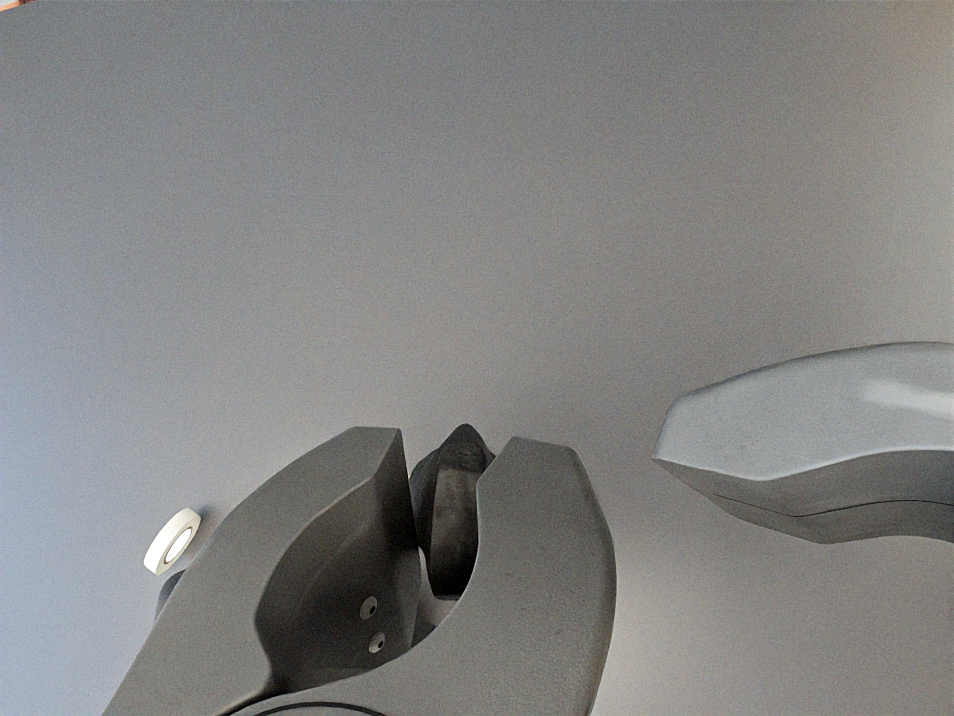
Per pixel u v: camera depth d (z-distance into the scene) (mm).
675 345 385
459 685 74
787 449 85
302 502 112
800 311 393
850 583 341
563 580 92
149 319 383
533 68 442
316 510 109
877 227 414
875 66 464
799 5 480
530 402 373
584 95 436
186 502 352
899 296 399
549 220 407
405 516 154
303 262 396
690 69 448
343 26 453
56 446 357
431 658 78
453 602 340
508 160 419
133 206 407
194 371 375
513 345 383
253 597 88
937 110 454
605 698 324
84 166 417
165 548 300
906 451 69
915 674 321
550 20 457
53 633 322
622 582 344
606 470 363
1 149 423
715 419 99
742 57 455
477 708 71
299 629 103
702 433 100
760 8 475
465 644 80
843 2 487
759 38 463
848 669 324
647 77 443
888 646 327
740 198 416
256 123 426
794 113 441
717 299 394
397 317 387
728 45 458
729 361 382
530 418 371
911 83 461
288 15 457
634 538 352
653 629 336
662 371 380
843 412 79
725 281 398
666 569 346
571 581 91
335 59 443
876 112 448
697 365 381
